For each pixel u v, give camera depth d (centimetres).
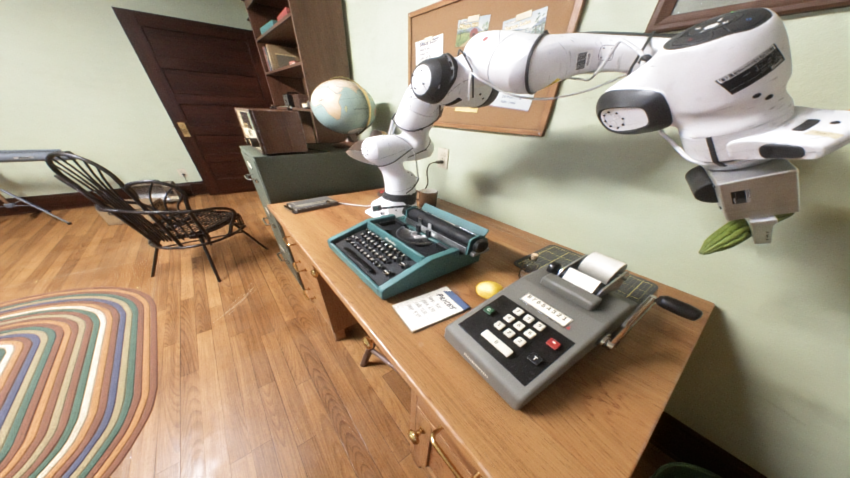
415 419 58.6
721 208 35.7
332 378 105.6
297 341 121.4
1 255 175.3
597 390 40.9
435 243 72.0
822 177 46.4
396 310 54.6
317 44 134.0
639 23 56.6
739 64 23.9
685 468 65.7
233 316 134.0
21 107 209.7
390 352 45.7
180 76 240.9
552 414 37.3
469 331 44.1
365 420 91.9
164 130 263.7
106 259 176.1
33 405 91.5
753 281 57.7
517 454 32.8
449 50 94.6
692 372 73.6
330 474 78.0
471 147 104.7
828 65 42.2
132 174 266.6
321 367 109.8
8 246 185.8
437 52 98.8
